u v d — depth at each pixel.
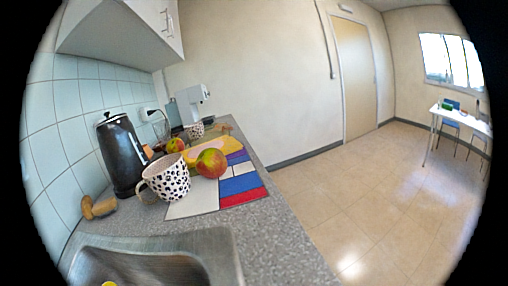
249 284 0.100
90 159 0.283
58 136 0.130
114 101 0.477
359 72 1.812
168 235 0.166
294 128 1.792
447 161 0.695
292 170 1.809
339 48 1.613
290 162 1.929
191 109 0.909
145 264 0.133
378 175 1.229
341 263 0.609
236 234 0.169
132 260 0.126
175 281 0.155
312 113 1.796
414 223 0.530
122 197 0.264
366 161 1.529
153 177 0.209
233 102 1.517
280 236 0.155
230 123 0.851
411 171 1.016
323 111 1.831
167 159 0.300
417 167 1.006
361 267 0.511
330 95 1.788
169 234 0.169
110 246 0.118
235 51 1.353
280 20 1.336
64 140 0.159
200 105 1.437
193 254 0.138
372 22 1.586
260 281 0.102
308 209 1.166
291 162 1.933
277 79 1.555
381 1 1.123
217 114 1.512
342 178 1.407
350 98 1.899
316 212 1.107
